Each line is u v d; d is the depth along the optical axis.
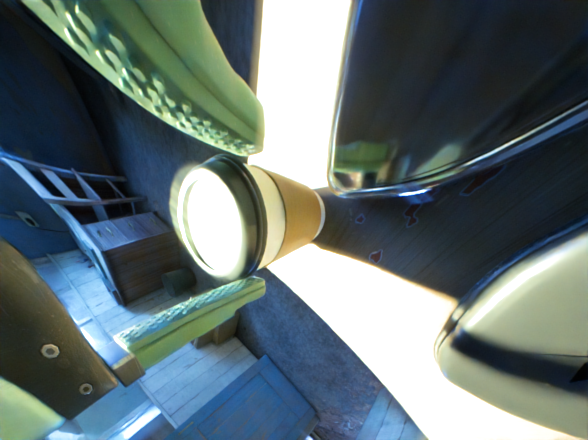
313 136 0.095
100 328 1.513
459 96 0.054
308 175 0.112
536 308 0.061
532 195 0.068
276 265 0.189
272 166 0.121
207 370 1.738
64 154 1.292
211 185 0.068
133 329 0.071
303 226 0.103
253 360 1.941
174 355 1.683
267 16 0.087
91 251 1.189
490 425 0.127
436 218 0.085
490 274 0.074
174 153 0.958
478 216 0.076
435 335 0.125
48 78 1.150
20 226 1.373
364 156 0.071
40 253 1.542
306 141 0.099
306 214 0.100
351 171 0.077
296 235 0.103
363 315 0.160
